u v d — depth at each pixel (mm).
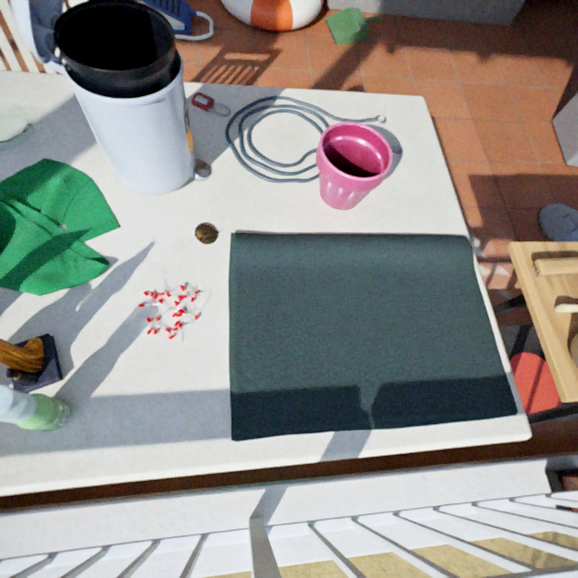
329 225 756
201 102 826
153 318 633
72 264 646
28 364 537
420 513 986
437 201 821
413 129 903
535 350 1281
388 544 708
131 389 583
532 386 1222
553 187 1917
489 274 1644
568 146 1975
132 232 692
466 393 643
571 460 1208
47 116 773
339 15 2225
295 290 681
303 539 1023
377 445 598
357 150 747
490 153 1956
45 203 676
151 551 835
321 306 675
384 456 1280
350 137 731
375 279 712
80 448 542
